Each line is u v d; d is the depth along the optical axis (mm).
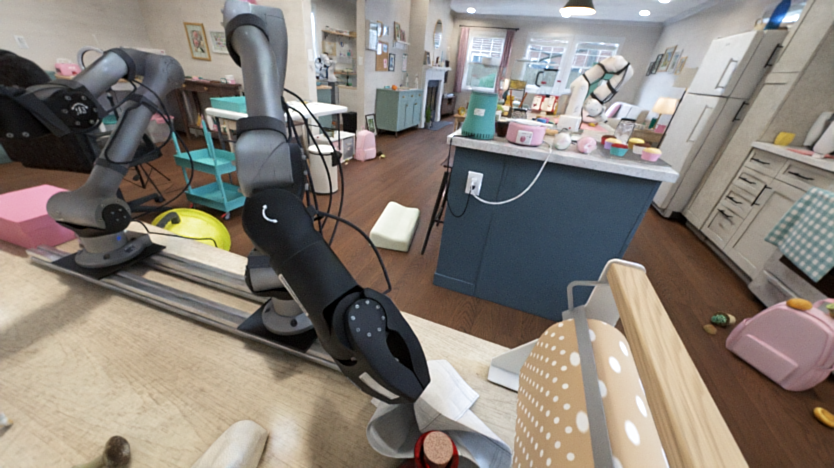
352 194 3030
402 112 5528
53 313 538
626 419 269
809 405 1358
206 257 720
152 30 3989
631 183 1258
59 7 3278
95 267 599
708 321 1804
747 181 2298
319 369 488
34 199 731
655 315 287
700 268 2351
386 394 313
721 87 2643
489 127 1381
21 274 616
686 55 5394
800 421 1285
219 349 504
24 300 558
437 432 295
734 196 2464
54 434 377
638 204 1283
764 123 2325
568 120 1860
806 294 1671
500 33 8069
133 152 637
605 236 1388
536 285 1628
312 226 334
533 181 1361
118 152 611
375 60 5038
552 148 1381
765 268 1975
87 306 558
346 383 471
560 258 1513
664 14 6173
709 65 2961
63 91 501
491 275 1703
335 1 7231
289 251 312
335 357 334
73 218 566
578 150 1394
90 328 517
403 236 2184
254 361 490
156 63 649
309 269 312
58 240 710
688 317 1820
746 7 4022
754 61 2480
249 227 303
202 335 525
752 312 1919
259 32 358
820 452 1177
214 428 399
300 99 467
